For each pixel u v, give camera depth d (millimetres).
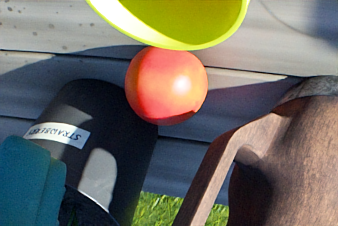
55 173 117
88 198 559
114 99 577
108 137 559
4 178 109
